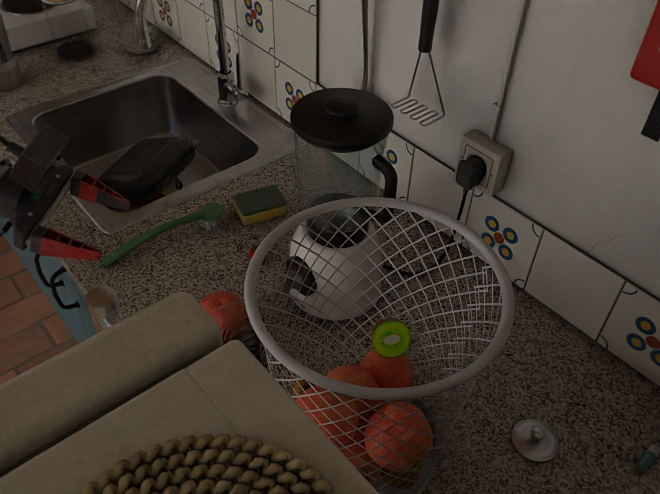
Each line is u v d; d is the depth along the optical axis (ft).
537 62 3.092
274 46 4.779
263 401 1.202
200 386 1.227
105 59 5.772
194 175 5.480
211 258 3.973
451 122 3.717
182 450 1.110
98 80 5.504
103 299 1.523
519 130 3.356
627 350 3.401
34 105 5.197
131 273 3.868
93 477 1.091
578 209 3.283
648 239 3.044
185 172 5.508
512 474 2.985
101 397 1.233
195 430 1.157
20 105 5.193
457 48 3.441
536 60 3.091
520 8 2.993
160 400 1.201
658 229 2.980
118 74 5.584
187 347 1.322
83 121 5.370
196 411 1.185
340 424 2.533
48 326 7.352
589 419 3.203
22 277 7.893
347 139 2.825
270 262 3.957
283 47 4.683
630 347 3.376
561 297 3.606
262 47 4.906
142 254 3.987
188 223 4.203
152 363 1.285
